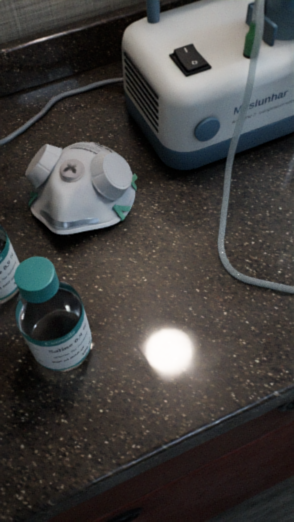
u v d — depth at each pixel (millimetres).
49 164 468
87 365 407
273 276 444
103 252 471
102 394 392
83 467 362
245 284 441
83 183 459
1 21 565
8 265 415
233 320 422
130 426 377
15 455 370
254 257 457
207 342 412
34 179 476
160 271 455
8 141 554
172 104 451
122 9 604
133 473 380
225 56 462
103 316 432
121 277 453
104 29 601
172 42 480
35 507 350
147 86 475
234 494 873
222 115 469
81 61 620
